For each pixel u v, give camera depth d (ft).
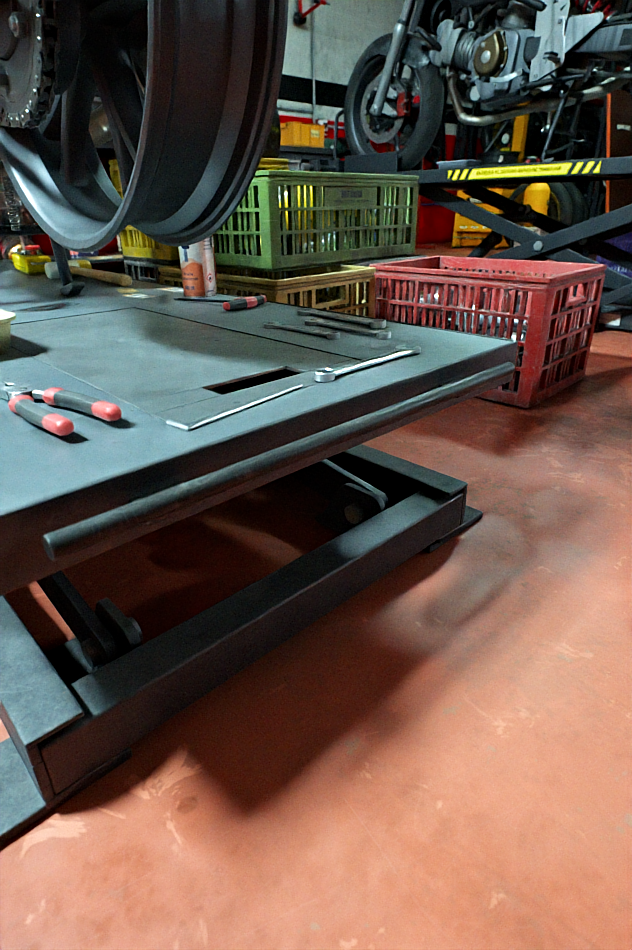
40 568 1.114
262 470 1.313
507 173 6.991
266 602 1.860
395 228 5.270
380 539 2.199
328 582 2.006
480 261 5.227
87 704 1.488
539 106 7.544
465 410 4.270
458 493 2.537
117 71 1.840
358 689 1.827
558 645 1.994
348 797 1.495
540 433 3.822
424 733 1.672
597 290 4.541
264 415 1.507
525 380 4.149
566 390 4.682
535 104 7.570
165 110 1.520
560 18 6.593
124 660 1.631
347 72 16.846
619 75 6.449
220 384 1.810
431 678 1.865
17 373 1.937
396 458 2.796
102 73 1.826
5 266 5.702
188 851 1.376
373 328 2.543
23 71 1.673
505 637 2.035
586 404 4.352
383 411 1.603
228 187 1.893
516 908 1.253
